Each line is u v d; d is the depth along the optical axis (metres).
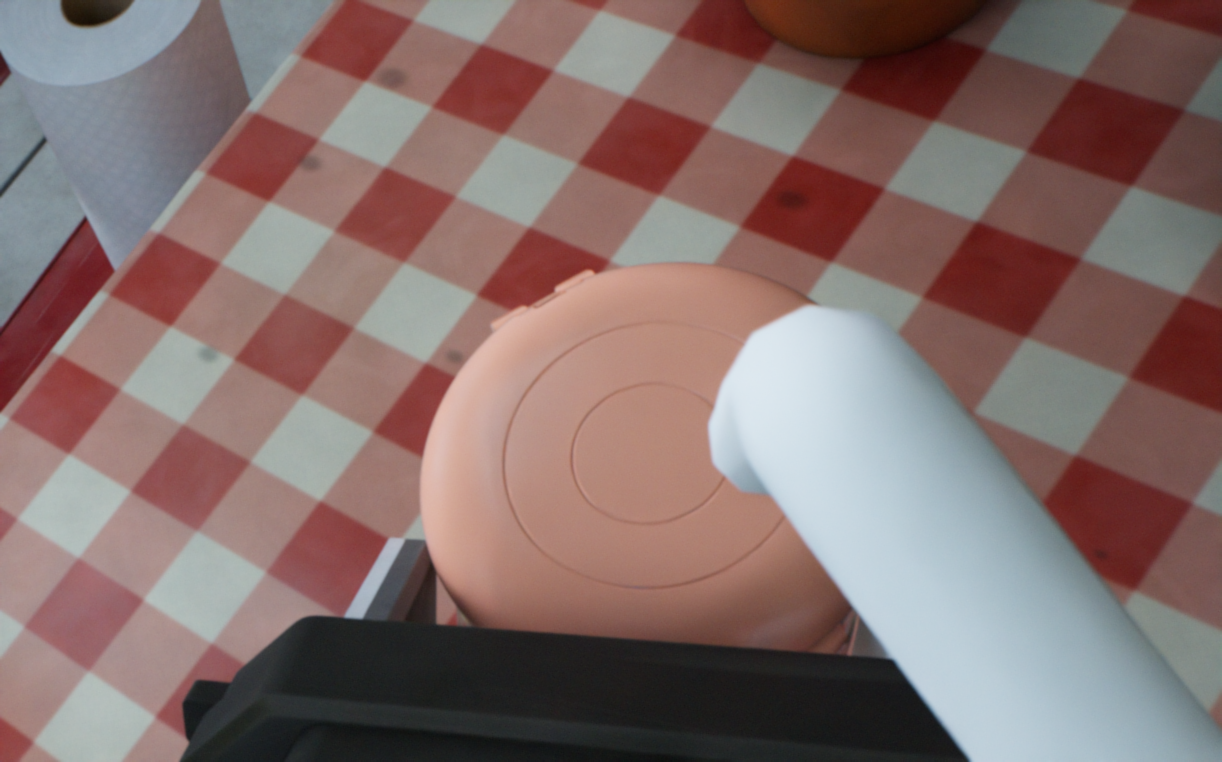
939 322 0.467
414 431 0.510
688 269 0.225
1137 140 0.470
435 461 0.233
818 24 0.499
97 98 0.713
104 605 0.521
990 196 0.478
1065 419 0.444
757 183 0.505
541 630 0.219
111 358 0.561
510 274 0.521
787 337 0.052
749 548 0.209
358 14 0.587
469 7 0.572
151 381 0.551
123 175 0.768
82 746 0.503
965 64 0.498
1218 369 0.436
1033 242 0.468
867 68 0.509
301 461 0.519
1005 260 0.469
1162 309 0.448
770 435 0.050
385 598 0.221
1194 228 0.454
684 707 0.163
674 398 0.218
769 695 0.164
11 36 0.731
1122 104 0.476
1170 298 0.448
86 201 0.815
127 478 0.538
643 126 0.528
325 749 0.167
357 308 0.535
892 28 0.491
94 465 0.545
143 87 0.710
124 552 0.527
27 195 1.612
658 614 0.212
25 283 1.567
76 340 0.569
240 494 0.521
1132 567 0.422
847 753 0.153
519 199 0.532
